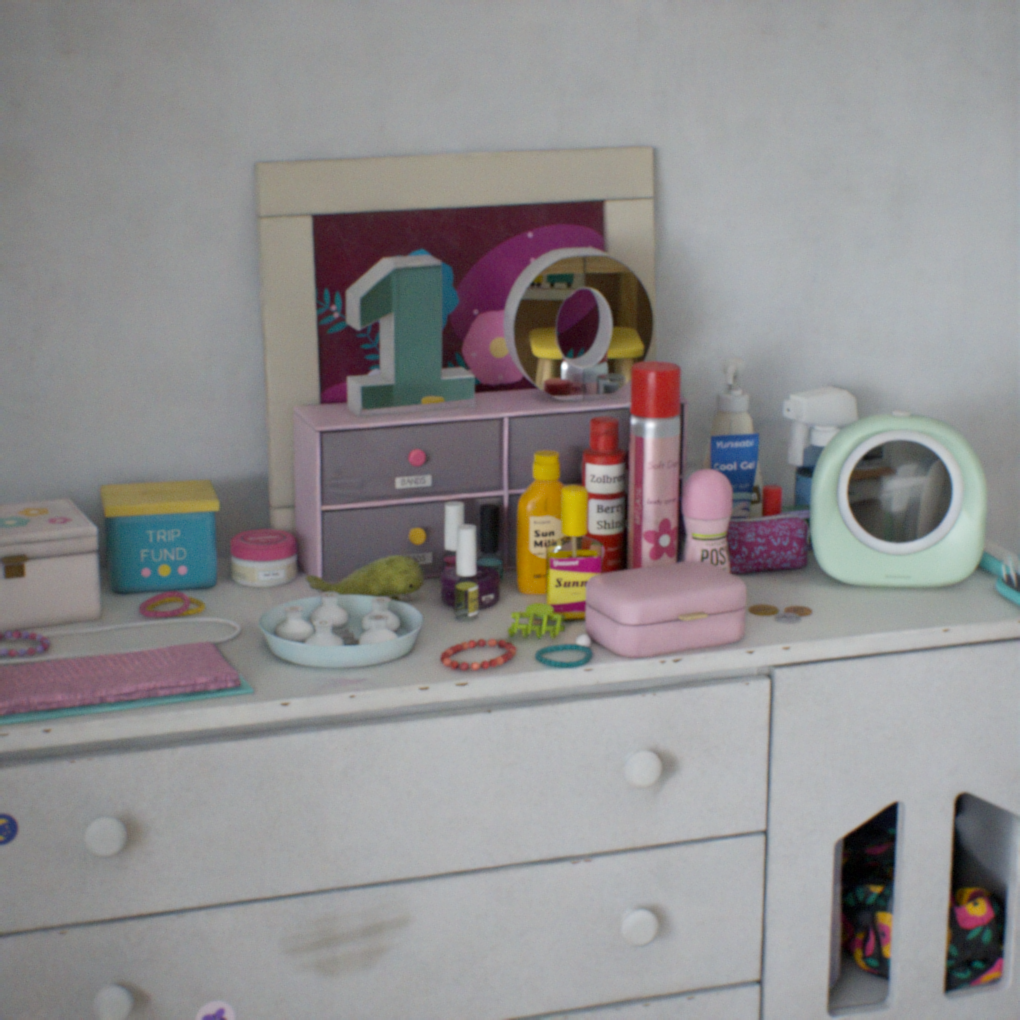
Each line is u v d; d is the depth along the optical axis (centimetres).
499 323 239.4
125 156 226.3
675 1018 220.6
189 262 230.8
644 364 223.1
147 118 226.0
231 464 237.1
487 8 233.6
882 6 246.6
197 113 227.4
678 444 223.5
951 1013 230.3
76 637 214.1
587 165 238.8
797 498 247.0
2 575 213.9
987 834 243.4
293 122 230.5
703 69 242.2
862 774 220.3
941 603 224.1
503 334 239.7
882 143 250.5
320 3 228.4
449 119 235.3
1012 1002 232.3
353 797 204.9
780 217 249.0
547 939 214.3
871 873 242.3
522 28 235.2
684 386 250.4
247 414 236.4
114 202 227.1
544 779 210.2
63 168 224.8
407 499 227.9
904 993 228.0
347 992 209.4
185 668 202.0
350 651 205.4
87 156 225.2
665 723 212.5
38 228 225.4
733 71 243.3
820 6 244.5
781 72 244.9
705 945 219.7
